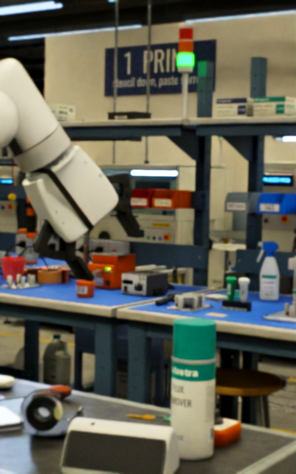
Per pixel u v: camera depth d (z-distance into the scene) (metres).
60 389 1.602
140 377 3.030
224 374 3.198
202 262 3.676
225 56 7.497
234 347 2.818
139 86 8.000
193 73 7.670
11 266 3.717
